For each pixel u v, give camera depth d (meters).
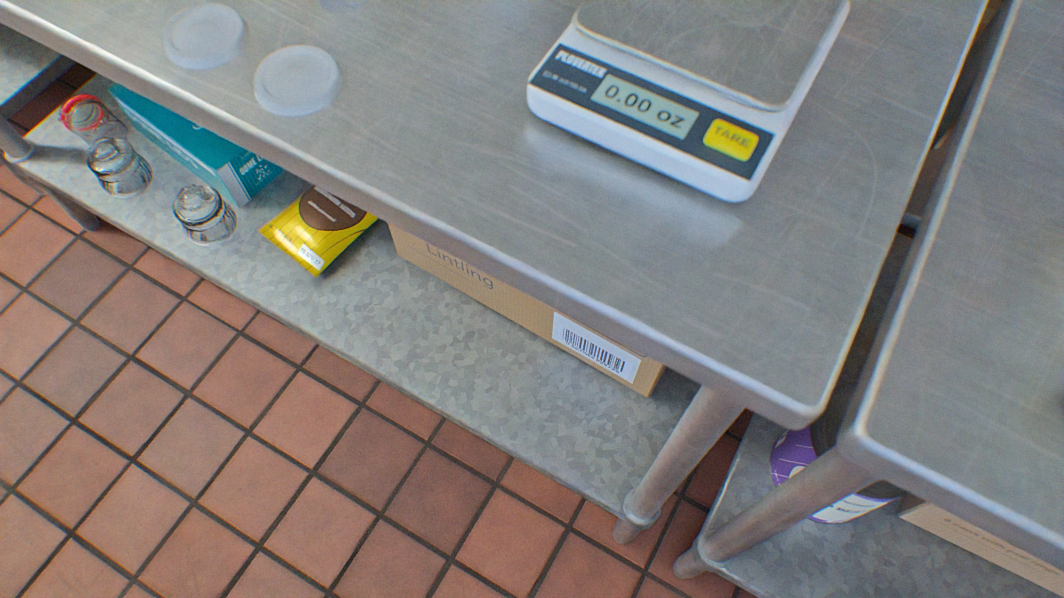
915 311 0.490
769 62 0.527
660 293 0.494
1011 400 0.461
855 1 0.631
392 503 1.308
